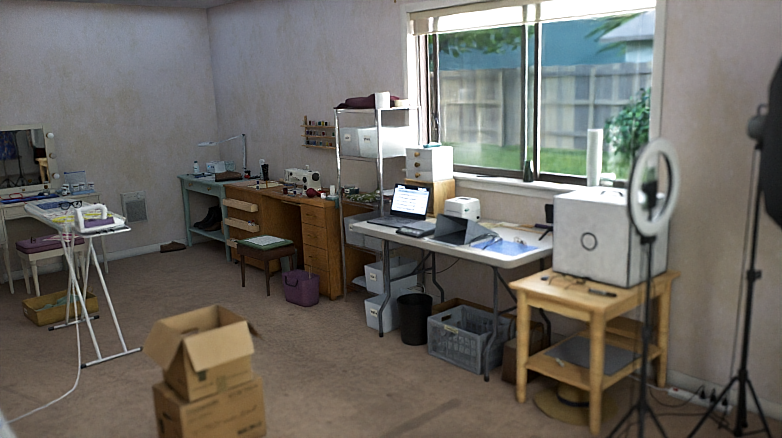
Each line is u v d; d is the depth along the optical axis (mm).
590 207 3087
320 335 4259
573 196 3220
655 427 3015
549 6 3643
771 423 3013
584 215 3120
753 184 2950
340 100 5177
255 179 6154
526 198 3939
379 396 3408
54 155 5652
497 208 4127
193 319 3054
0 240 5256
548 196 3799
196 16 6561
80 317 4765
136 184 6388
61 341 4320
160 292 5281
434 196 4206
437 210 4243
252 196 5568
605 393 3329
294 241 5736
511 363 3468
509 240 3597
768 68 2824
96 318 4712
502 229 3861
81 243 5336
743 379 2720
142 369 3842
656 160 3262
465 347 3650
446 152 4246
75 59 5867
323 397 3419
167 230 6665
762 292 2999
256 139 6295
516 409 3224
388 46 4643
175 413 2795
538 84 3849
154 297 5160
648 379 3486
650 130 3265
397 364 3783
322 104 5372
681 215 3228
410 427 3093
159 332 2864
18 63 5571
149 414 3308
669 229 3287
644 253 3079
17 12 5515
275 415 3251
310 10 5277
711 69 3003
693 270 3229
